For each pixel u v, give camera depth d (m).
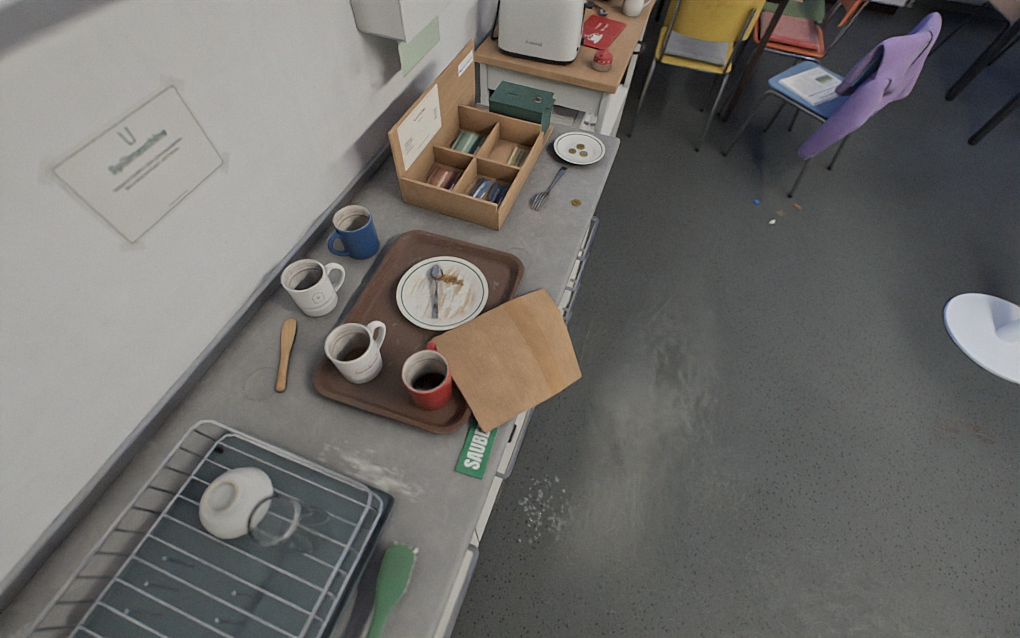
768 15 2.569
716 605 1.356
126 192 0.599
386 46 1.044
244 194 0.789
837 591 1.388
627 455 1.602
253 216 0.825
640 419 1.679
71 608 0.614
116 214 0.596
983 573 1.430
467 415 0.765
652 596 1.363
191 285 0.745
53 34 0.479
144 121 0.592
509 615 1.323
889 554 1.451
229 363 0.829
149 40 0.568
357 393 0.801
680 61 2.324
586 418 1.674
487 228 1.047
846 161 2.612
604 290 2.016
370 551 0.654
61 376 0.597
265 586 0.633
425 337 0.871
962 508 1.540
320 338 0.866
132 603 0.617
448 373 0.726
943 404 1.758
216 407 0.781
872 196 2.445
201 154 0.685
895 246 2.237
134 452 0.725
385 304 0.911
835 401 1.749
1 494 0.573
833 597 1.378
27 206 0.504
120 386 0.682
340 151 1.006
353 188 1.074
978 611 1.371
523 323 0.873
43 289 0.545
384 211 1.066
